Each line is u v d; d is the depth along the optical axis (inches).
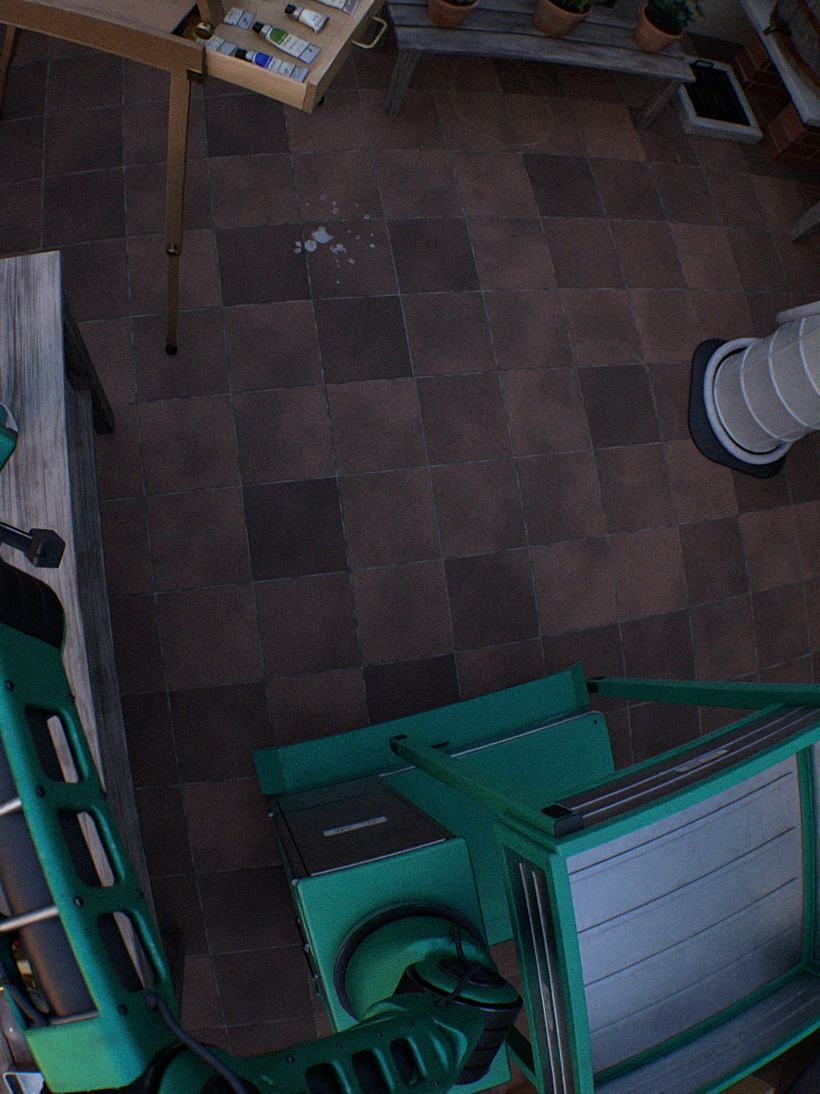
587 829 27.53
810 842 33.93
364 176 74.14
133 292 69.61
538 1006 30.05
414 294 72.53
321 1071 16.34
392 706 65.98
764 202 80.47
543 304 73.86
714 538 71.90
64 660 35.89
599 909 32.43
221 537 66.85
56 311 38.65
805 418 61.21
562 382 72.65
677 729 68.28
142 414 67.85
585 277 75.00
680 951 32.36
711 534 71.93
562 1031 27.15
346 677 65.99
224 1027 59.27
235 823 62.89
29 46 73.17
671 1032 31.45
